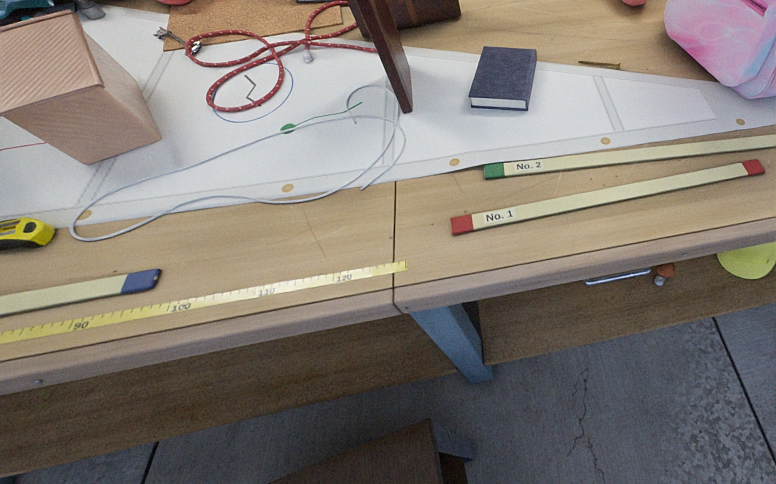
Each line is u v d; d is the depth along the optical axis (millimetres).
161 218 582
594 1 944
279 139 673
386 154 661
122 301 513
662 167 660
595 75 788
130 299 514
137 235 565
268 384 1005
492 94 707
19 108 542
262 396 990
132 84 705
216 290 523
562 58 818
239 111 707
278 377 1015
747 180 650
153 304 511
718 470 1111
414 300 526
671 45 853
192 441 1123
